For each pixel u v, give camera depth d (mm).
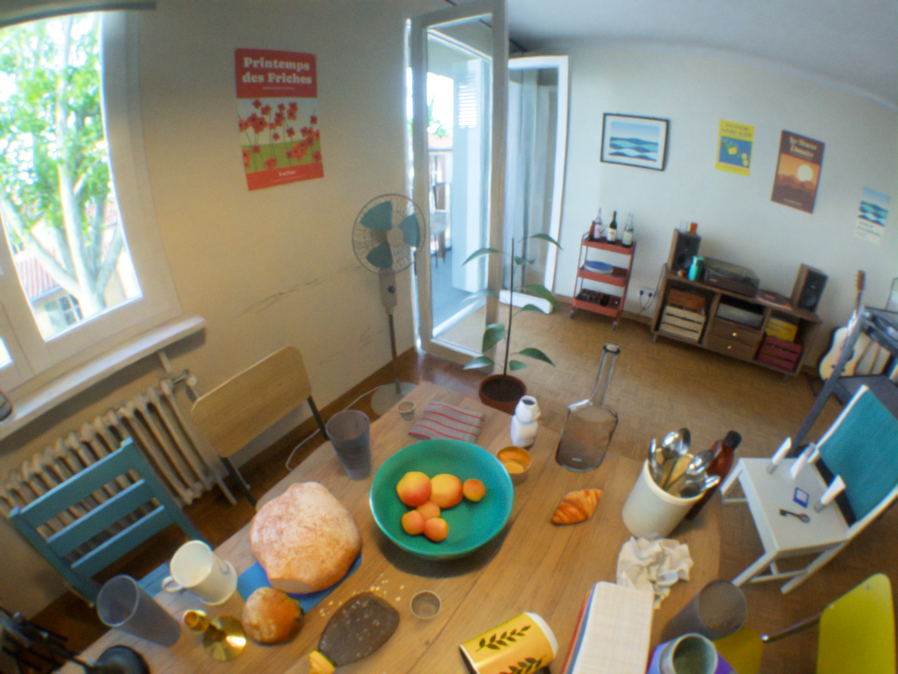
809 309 1802
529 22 1917
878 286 1480
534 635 348
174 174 906
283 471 1545
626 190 2590
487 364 1714
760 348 2103
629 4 1358
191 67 788
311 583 421
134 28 551
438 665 369
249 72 976
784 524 714
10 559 448
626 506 578
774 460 886
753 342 2091
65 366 717
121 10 445
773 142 1695
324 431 1168
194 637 341
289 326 1557
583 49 2201
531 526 590
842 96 1145
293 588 422
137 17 537
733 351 2218
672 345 2607
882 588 213
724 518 1195
